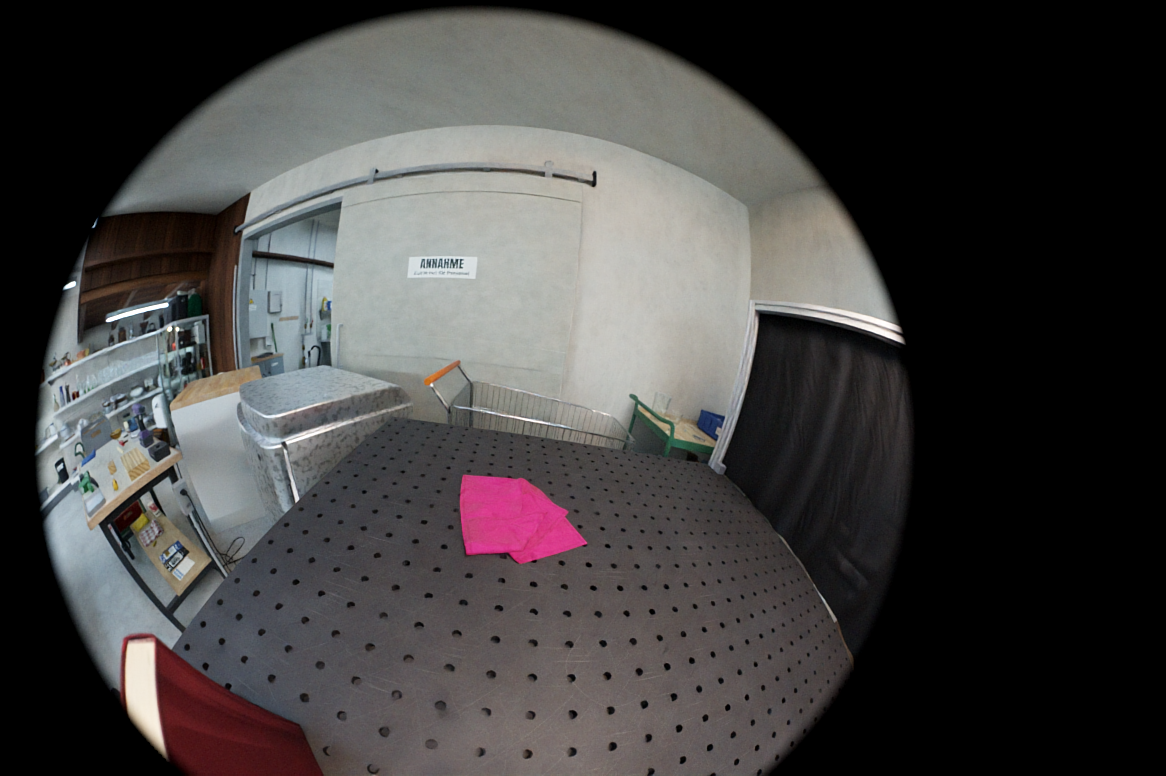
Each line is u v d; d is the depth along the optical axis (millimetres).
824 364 275
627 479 695
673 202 905
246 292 1633
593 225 1126
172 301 1198
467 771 131
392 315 1473
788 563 329
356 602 316
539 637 296
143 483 484
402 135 938
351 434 932
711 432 1234
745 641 215
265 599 273
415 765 131
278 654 209
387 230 1240
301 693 175
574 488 637
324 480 563
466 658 265
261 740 65
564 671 248
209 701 50
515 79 411
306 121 530
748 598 288
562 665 256
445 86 487
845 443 212
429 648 273
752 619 243
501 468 696
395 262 1329
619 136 702
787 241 474
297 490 811
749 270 929
